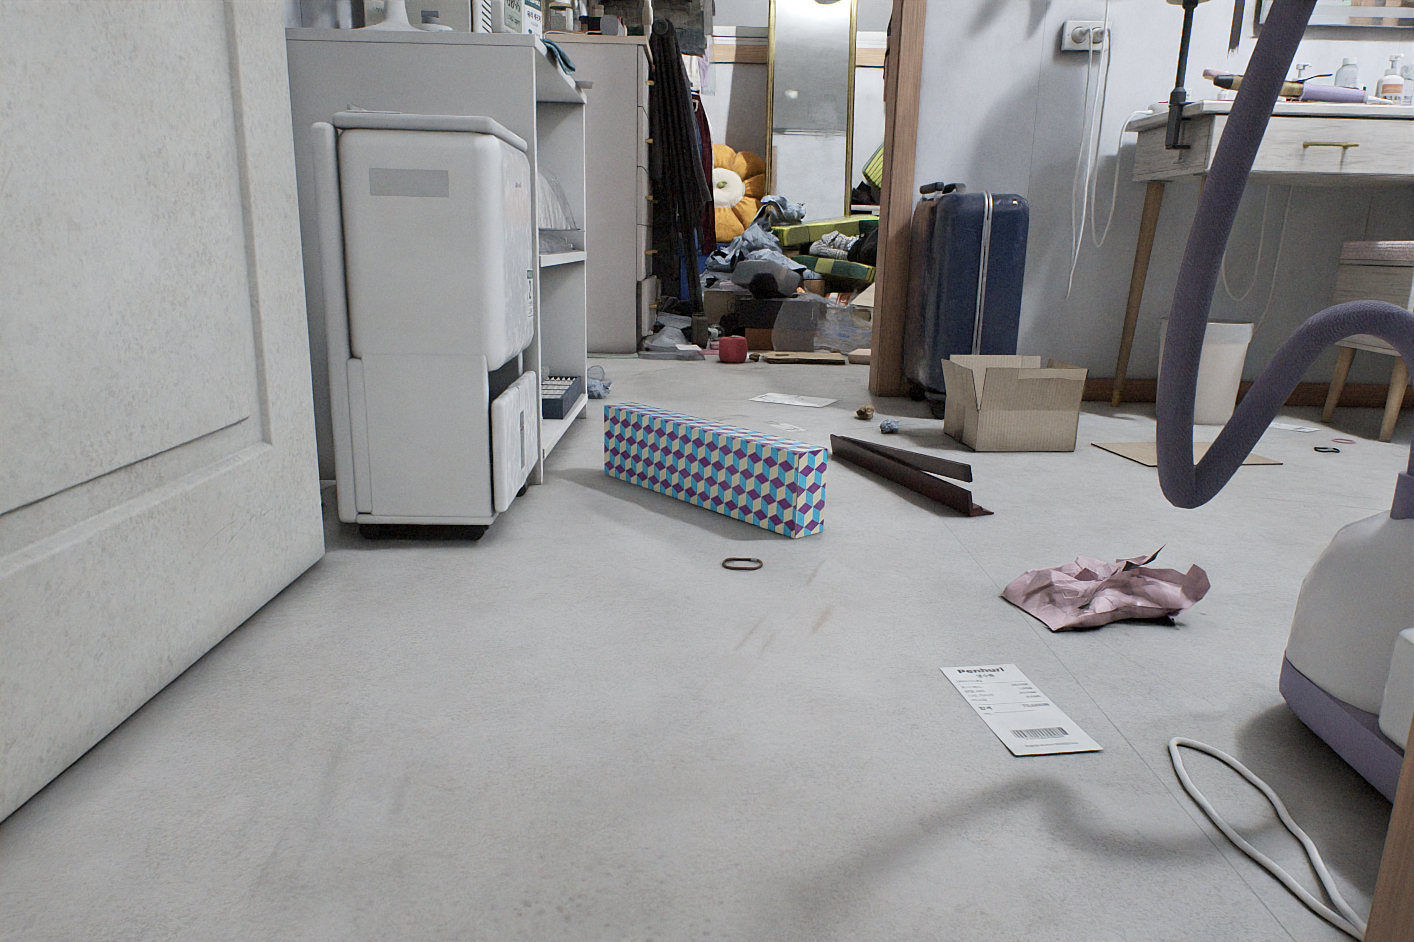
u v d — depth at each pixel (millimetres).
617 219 3396
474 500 1281
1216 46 2460
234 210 988
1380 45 2462
